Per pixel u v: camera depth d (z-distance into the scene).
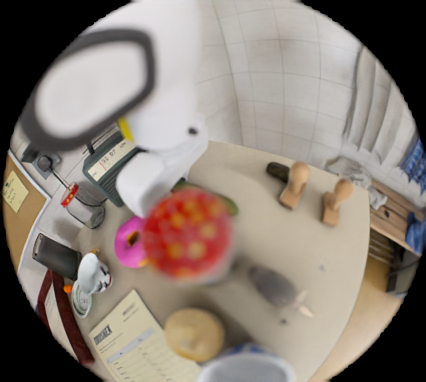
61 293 0.158
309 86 0.466
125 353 0.102
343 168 0.587
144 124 0.118
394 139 0.250
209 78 0.555
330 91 0.409
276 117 0.744
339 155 0.630
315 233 0.183
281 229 0.203
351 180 0.528
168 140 0.142
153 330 0.136
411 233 0.200
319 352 0.072
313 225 0.191
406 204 0.302
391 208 0.355
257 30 0.339
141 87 0.067
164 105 0.107
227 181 0.287
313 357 0.070
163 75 0.081
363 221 0.161
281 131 0.800
